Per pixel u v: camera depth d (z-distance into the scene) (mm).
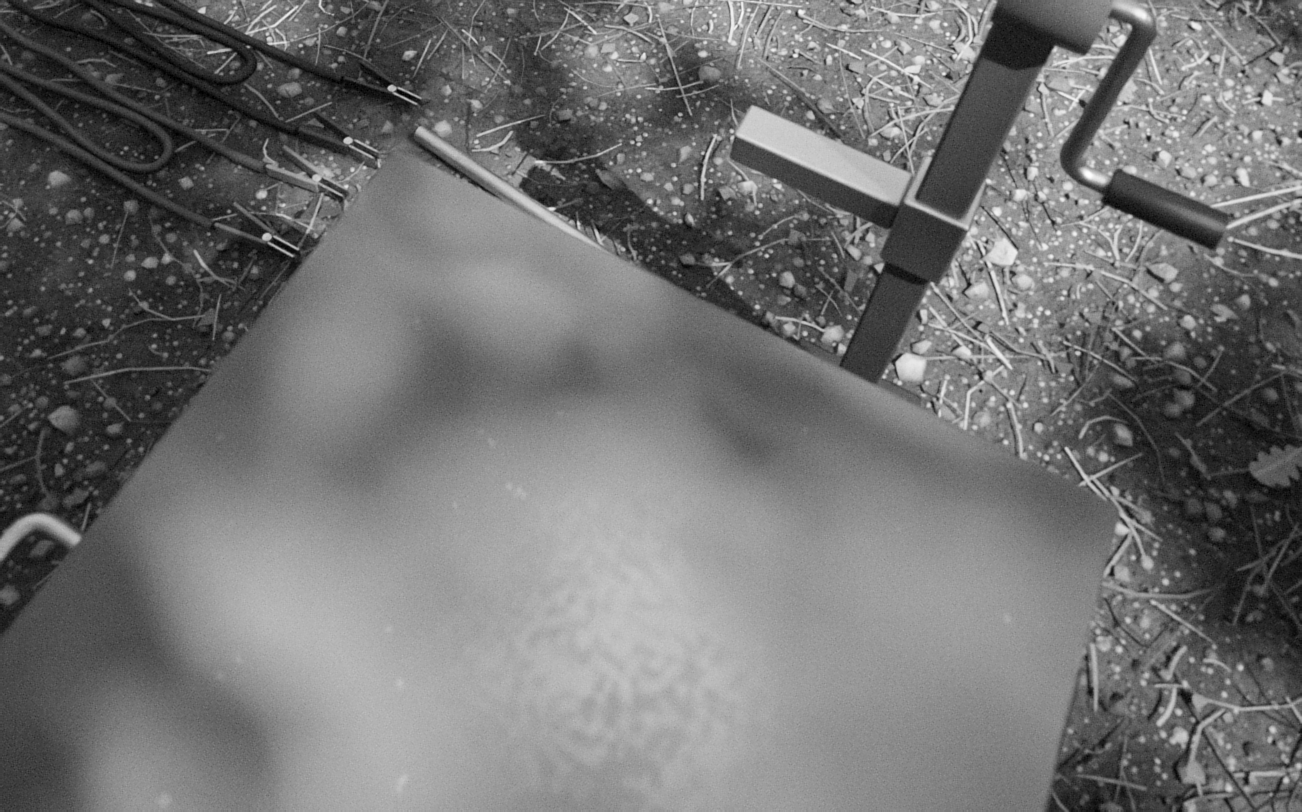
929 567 534
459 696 500
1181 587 918
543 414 579
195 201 1136
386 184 663
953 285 1085
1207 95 1224
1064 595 527
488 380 590
